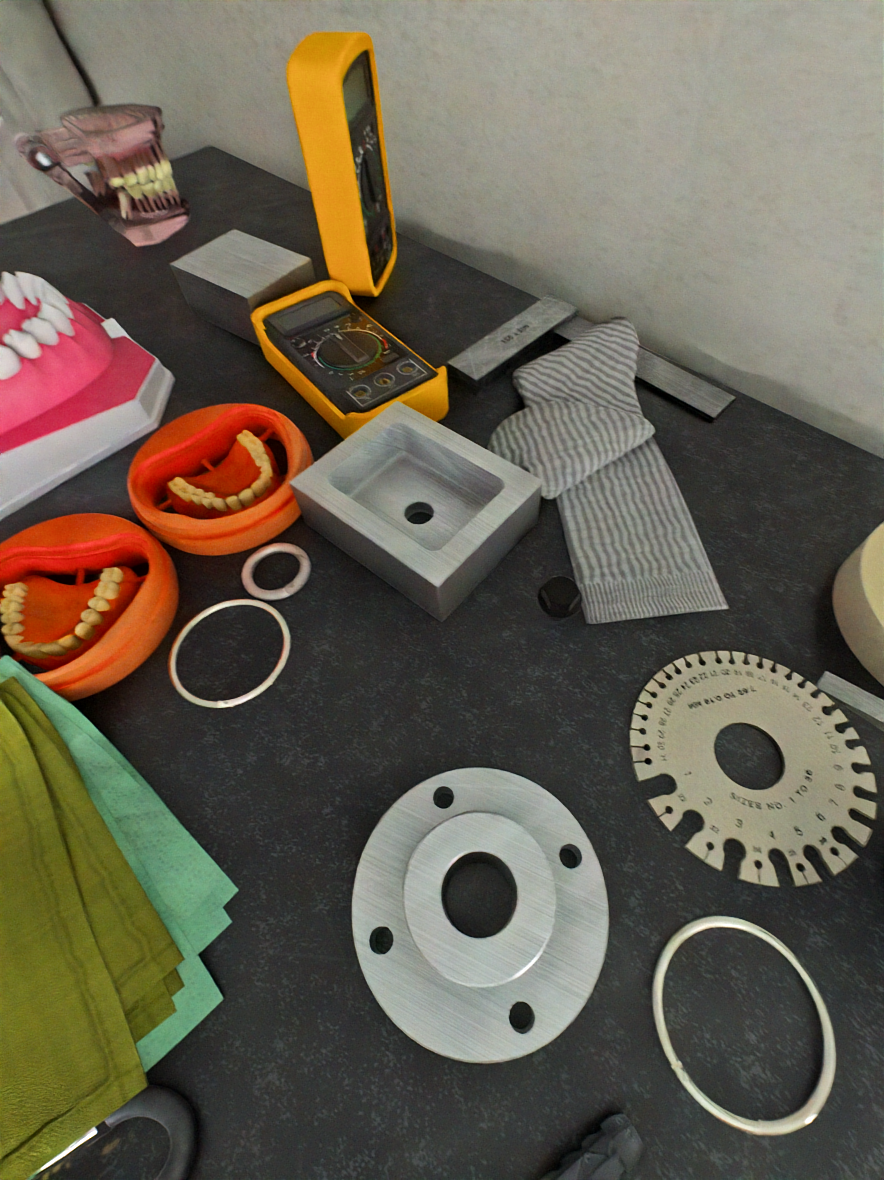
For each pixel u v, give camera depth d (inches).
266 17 21.81
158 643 10.58
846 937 7.75
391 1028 7.38
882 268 13.27
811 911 7.93
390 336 14.05
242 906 8.22
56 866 8.01
